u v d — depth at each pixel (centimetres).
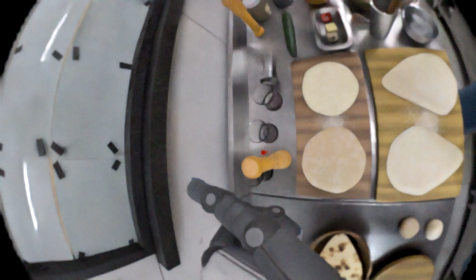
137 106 22.8
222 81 44.6
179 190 30.8
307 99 39.2
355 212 33.9
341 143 34.9
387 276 22.5
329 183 36.4
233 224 9.9
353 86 32.3
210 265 7.8
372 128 32.2
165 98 24.6
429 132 21.3
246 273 7.0
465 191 37.7
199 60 36.1
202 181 14.3
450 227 43.0
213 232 38.9
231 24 44.6
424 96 21.6
